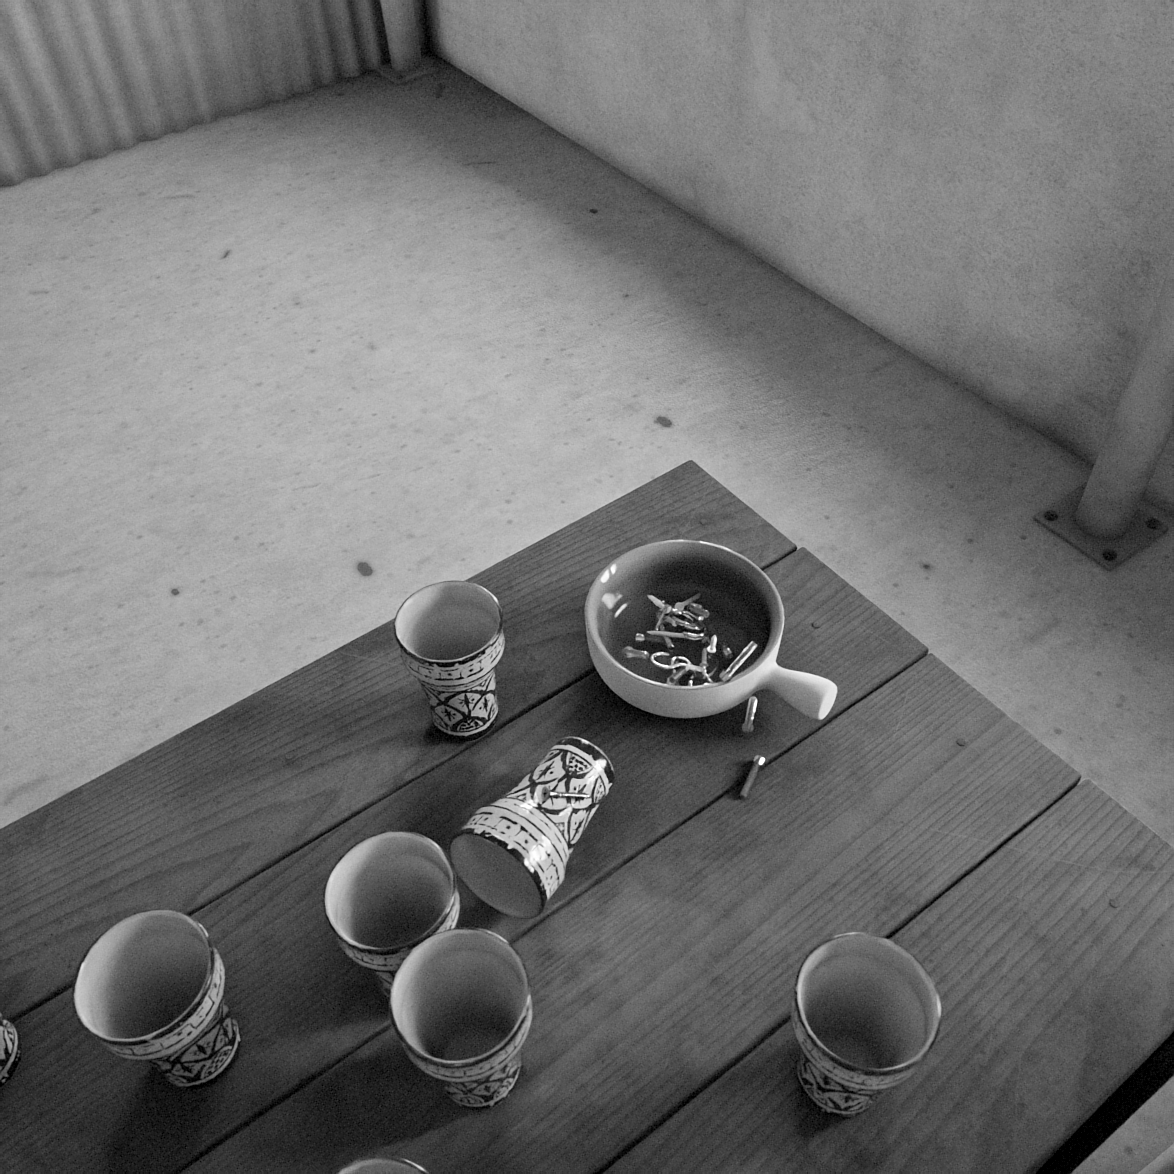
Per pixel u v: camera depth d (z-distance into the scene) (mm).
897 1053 655
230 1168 685
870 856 813
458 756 881
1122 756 1633
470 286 2499
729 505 1062
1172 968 752
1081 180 1801
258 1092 715
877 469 2060
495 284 2501
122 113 2921
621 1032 734
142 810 856
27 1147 696
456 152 2917
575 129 2910
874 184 2163
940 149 1998
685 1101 707
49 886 815
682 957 766
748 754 875
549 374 2277
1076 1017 732
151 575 1931
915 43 1938
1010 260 1985
